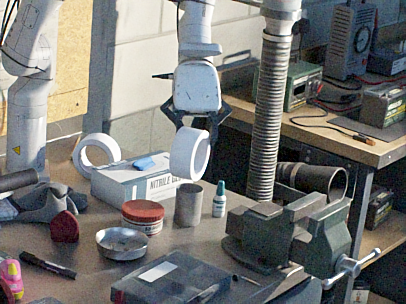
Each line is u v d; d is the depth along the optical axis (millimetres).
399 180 3406
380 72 3532
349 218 2883
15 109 2241
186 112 2052
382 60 3513
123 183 2195
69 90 2537
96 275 1931
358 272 1968
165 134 3009
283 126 2928
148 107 2900
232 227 2099
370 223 3229
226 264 2038
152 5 2753
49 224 2114
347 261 1965
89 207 2217
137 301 1804
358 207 2854
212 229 2186
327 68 3411
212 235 2157
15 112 2244
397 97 2969
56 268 1913
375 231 3240
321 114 3038
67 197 2157
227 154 3340
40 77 2255
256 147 2645
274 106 2593
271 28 2516
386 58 3508
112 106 2756
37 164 2309
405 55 3585
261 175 2669
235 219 2088
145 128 2915
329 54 3391
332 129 2917
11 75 2351
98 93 2688
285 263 2019
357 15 3311
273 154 2656
